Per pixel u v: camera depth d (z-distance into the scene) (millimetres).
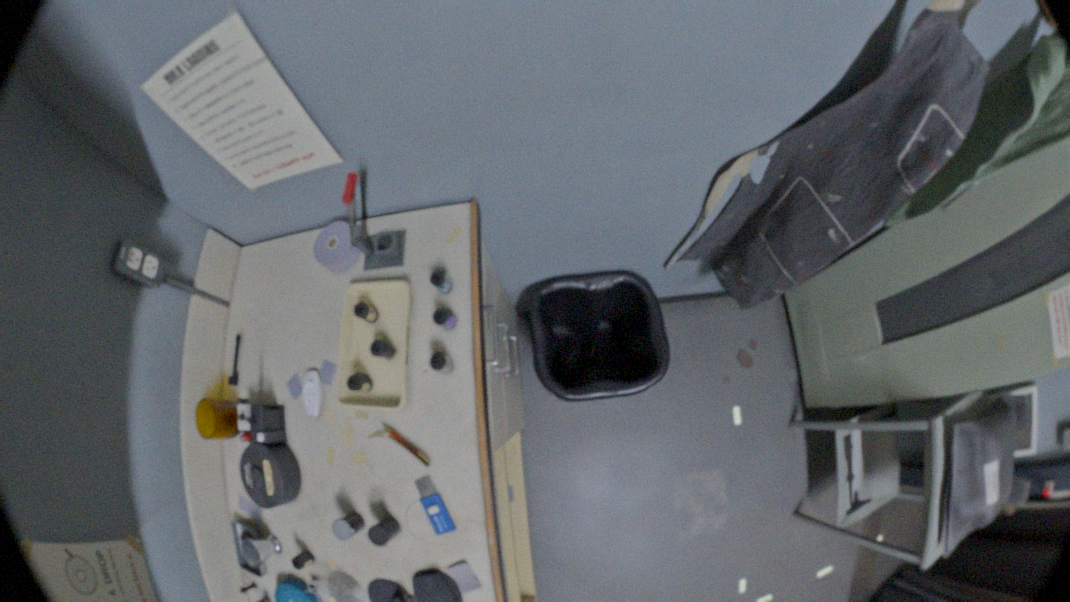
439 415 473
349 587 381
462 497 435
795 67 306
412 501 434
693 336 1380
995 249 451
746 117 410
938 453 443
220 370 496
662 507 1175
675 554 1104
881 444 860
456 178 525
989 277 454
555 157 499
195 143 302
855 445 892
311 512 424
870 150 327
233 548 382
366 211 576
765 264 661
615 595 1062
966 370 424
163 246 377
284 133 342
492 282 806
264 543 368
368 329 513
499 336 834
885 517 995
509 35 292
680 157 508
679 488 1194
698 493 1181
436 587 374
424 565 401
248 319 533
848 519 808
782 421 1239
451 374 490
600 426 1291
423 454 451
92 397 189
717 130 442
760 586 1002
